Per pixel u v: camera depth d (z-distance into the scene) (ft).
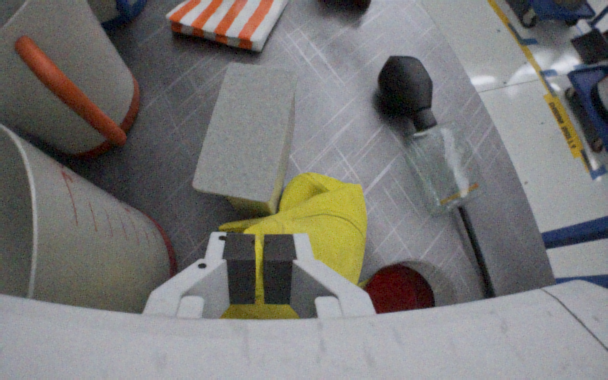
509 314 0.186
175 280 0.243
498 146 1.068
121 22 1.152
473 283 0.927
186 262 0.924
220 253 0.290
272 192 0.684
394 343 0.168
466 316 0.188
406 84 0.934
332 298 0.239
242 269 0.290
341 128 1.061
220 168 0.694
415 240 0.963
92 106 0.620
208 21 1.092
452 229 0.976
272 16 1.137
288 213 0.738
